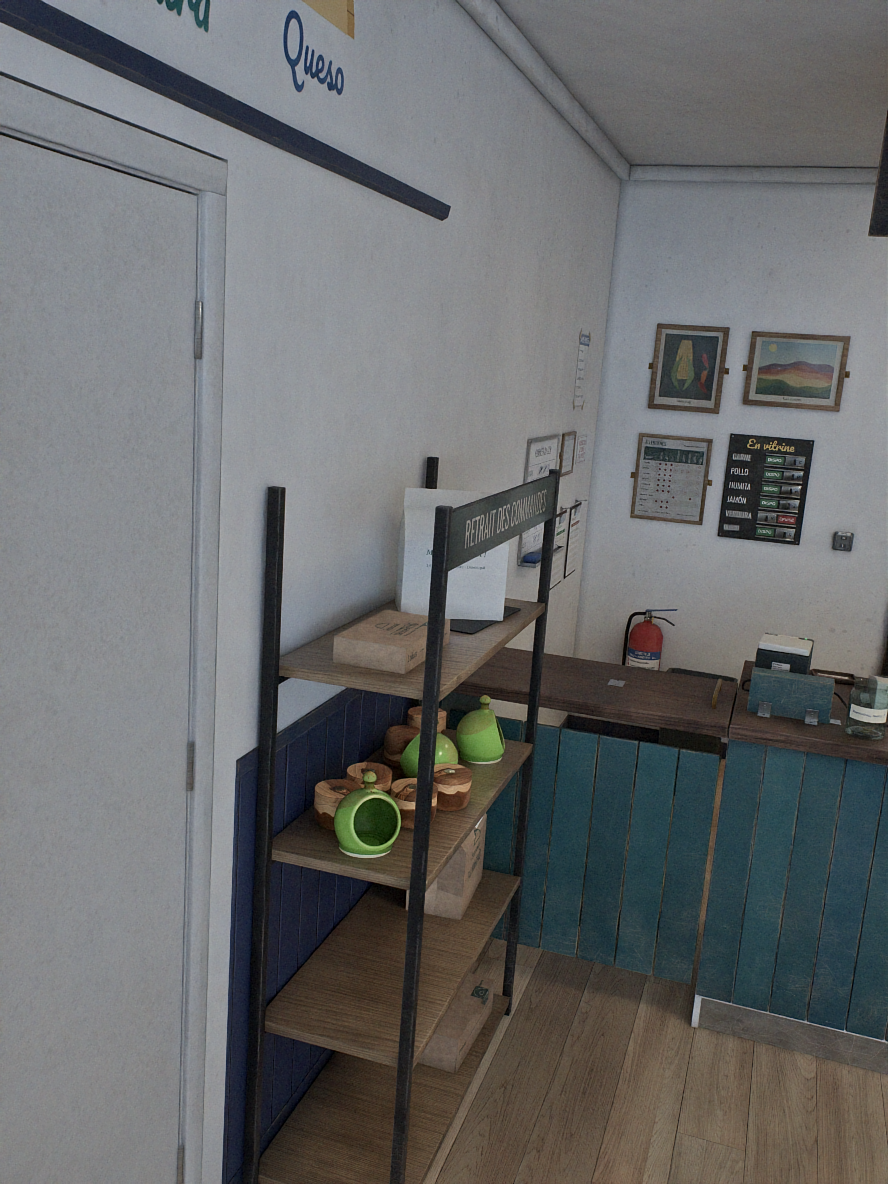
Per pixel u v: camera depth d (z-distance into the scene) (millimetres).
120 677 1643
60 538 1465
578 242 4164
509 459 3611
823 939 2836
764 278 4703
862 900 2786
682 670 5079
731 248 4722
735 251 4720
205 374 1735
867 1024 2843
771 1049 2947
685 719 2822
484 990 2846
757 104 3571
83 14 1353
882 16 2658
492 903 2760
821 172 4525
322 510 2227
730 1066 2863
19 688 1426
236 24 1684
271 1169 2311
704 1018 3011
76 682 1541
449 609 2489
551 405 4098
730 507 4913
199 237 1687
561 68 3301
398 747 2594
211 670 1874
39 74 1294
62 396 1431
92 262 1454
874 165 4424
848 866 2781
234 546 1893
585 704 2899
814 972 2861
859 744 2708
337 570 2344
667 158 4559
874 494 4726
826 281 4630
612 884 3003
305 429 2101
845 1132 2648
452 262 2796
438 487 2932
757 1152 2556
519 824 2887
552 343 3978
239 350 1821
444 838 2237
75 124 1364
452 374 2917
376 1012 2272
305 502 2144
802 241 4631
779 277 4684
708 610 5041
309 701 2294
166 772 1808
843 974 2837
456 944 2555
